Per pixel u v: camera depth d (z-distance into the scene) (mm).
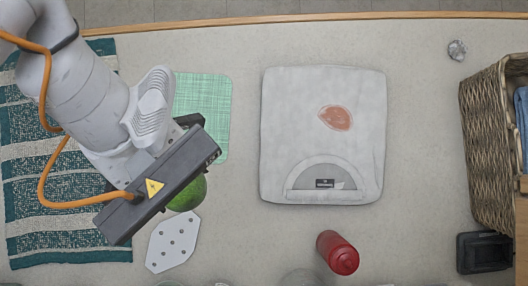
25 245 898
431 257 904
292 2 1814
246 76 904
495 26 904
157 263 898
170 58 904
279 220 904
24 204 899
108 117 400
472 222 904
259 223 904
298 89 872
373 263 904
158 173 375
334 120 870
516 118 891
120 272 904
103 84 386
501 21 904
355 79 872
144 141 393
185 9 1814
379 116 875
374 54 904
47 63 330
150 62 904
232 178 904
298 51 904
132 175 382
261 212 904
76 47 349
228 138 901
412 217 904
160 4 1814
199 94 901
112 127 409
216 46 904
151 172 375
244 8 1814
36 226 899
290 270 904
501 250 886
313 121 873
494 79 731
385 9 1814
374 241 904
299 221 904
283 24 904
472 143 899
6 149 898
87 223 898
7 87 900
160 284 878
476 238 886
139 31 905
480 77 788
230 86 901
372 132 874
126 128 419
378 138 874
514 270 904
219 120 901
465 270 886
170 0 1814
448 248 904
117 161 459
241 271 904
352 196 873
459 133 904
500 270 886
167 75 423
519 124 886
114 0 1814
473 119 846
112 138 418
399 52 904
